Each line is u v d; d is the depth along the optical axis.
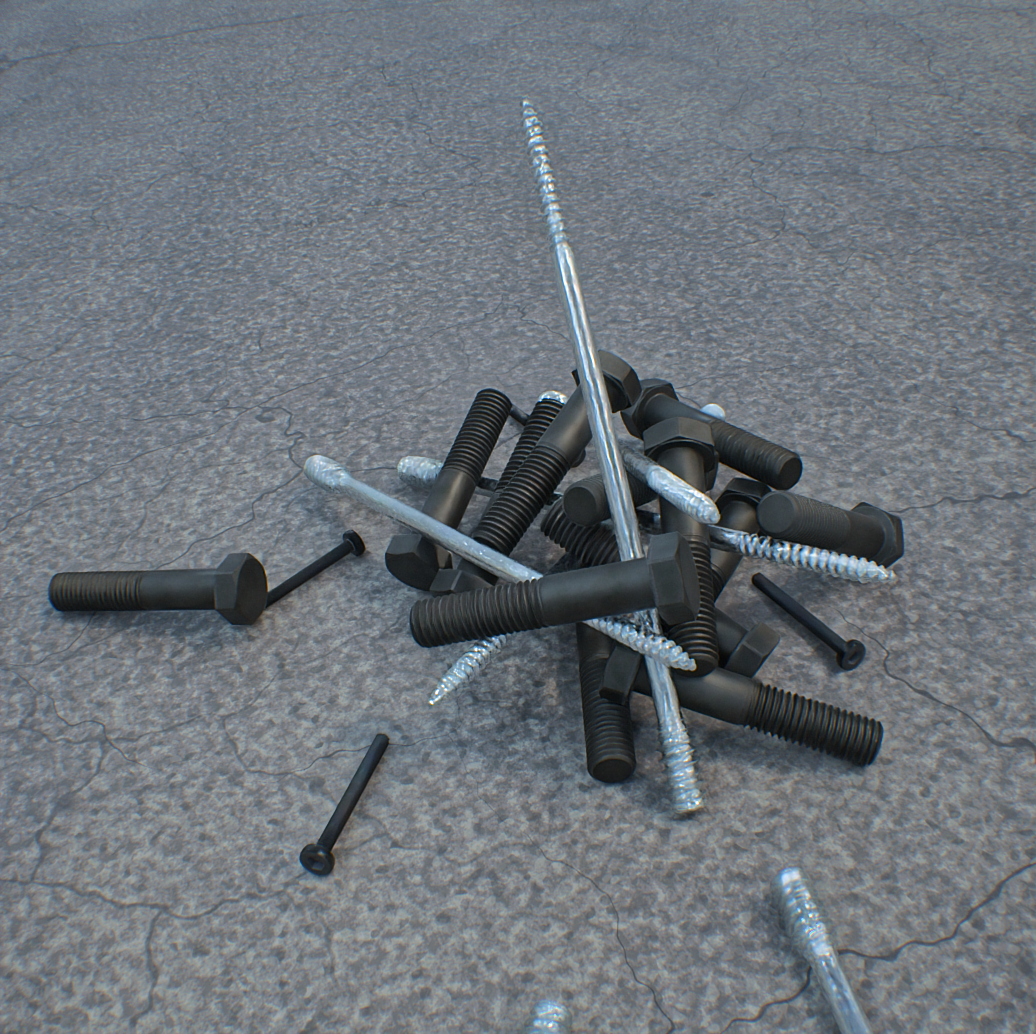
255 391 0.467
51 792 0.316
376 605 0.363
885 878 0.272
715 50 0.738
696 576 0.287
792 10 0.792
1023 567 0.348
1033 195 0.541
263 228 0.588
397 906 0.280
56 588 0.368
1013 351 0.439
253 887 0.287
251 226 0.591
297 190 0.621
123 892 0.289
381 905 0.280
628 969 0.261
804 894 0.262
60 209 0.637
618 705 0.306
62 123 0.752
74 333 0.521
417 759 0.314
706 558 0.305
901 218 0.533
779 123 0.633
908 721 0.308
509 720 0.322
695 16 0.798
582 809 0.297
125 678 0.348
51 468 0.439
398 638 0.351
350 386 0.463
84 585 0.364
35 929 0.283
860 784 0.294
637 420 0.396
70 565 0.393
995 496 0.375
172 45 0.867
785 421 0.418
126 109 0.759
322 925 0.277
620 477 0.297
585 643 0.324
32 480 0.434
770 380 0.439
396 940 0.272
